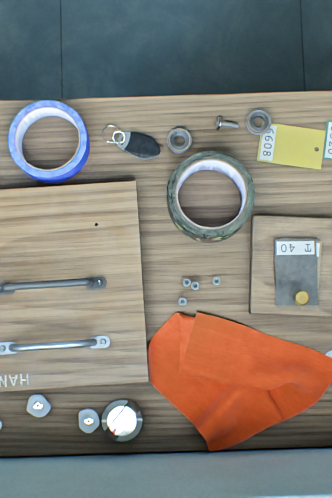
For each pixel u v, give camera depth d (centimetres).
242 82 172.3
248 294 91.6
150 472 78.5
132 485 72.3
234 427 89.6
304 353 90.7
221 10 174.0
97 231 89.3
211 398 90.2
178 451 91.1
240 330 90.4
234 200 92.7
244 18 173.8
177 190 89.6
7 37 173.4
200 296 91.5
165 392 90.2
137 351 87.9
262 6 174.1
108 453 89.8
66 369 87.7
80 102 94.0
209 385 90.3
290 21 173.7
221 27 173.6
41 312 88.4
